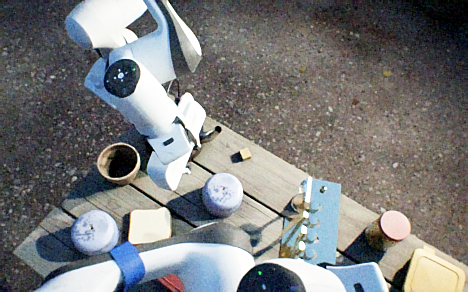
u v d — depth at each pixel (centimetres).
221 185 108.4
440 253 111.3
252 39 247.5
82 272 40.1
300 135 215.0
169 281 98.0
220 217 112.6
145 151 121.4
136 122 70.7
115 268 42.0
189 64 73.3
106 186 115.1
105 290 40.2
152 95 67.8
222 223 51.5
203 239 48.6
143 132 74.5
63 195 190.5
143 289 102.0
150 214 110.3
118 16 99.7
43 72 225.0
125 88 65.1
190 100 86.9
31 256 104.3
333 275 48.9
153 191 115.2
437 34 259.4
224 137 125.5
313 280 40.6
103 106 216.5
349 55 245.1
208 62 236.1
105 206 112.1
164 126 73.7
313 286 39.9
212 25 251.4
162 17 71.5
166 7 71.3
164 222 109.4
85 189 114.2
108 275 41.1
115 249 43.5
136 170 108.1
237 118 218.2
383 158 211.2
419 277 102.4
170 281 98.2
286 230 100.7
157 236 107.4
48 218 109.5
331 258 81.0
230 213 110.0
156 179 81.2
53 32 240.1
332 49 247.0
